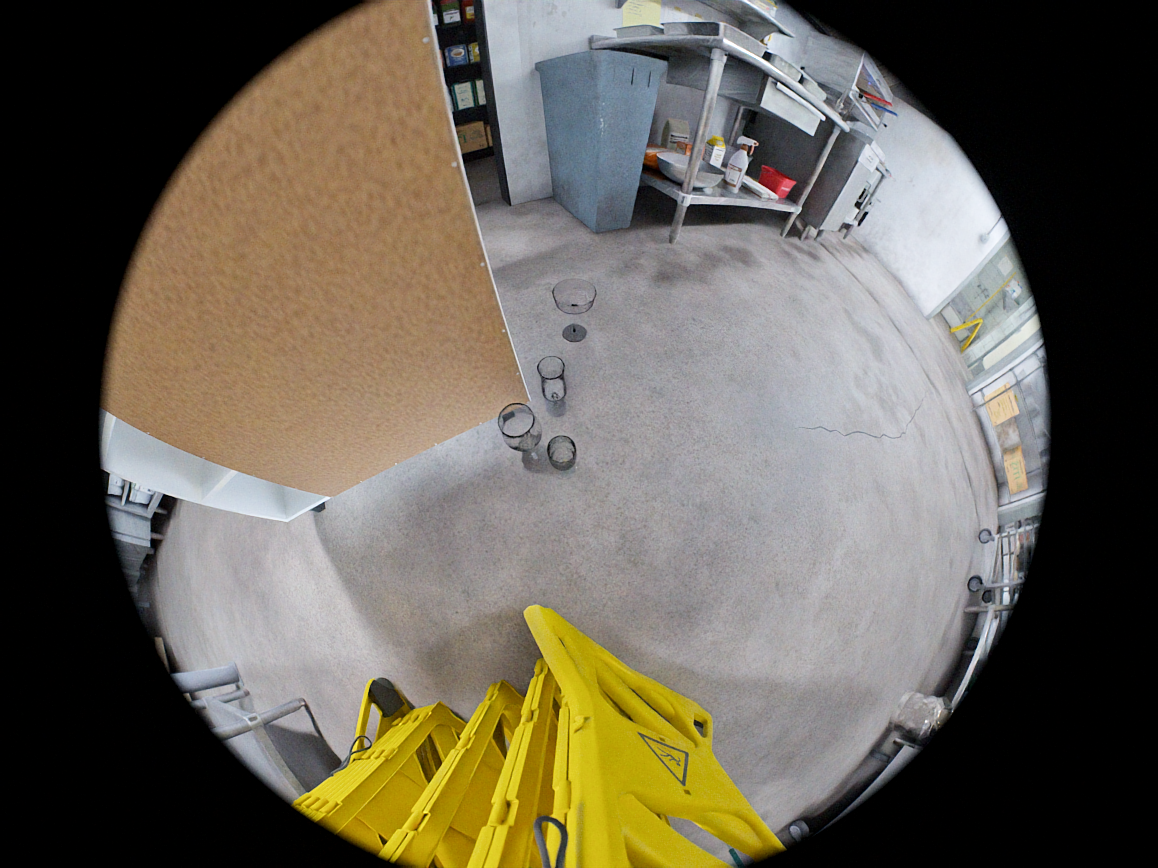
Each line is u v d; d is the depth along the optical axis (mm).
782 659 409
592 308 804
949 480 536
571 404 678
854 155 445
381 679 372
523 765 137
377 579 500
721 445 637
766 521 560
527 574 527
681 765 141
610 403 679
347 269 166
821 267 1055
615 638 471
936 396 742
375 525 552
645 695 361
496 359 397
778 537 542
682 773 124
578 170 784
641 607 498
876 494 561
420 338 288
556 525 569
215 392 132
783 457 622
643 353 739
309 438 300
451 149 126
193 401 108
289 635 380
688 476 609
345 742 248
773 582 499
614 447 636
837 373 742
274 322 149
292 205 87
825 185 742
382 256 178
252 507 332
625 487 601
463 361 364
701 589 507
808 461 616
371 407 336
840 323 861
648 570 530
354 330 223
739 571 517
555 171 926
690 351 746
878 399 706
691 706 351
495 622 482
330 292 172
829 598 458
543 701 289
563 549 549
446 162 135
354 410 319
